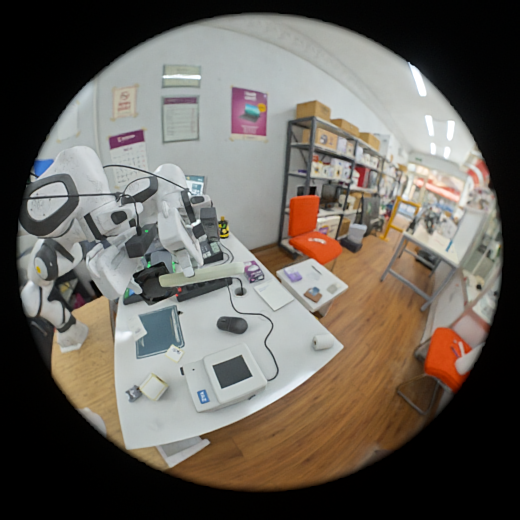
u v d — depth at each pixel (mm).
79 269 987
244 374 268
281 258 2137
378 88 1249
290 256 2186
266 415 648
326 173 1656
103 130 627
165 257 657
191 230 325
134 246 202
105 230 186
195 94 863
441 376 342
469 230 772
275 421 611
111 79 394
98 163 156
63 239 222
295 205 1454
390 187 3047
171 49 468
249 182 1647
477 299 386
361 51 620
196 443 384
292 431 545
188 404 264
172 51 486
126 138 787
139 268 303
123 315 463
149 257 666
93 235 173
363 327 1194
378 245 2622
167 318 495
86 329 436
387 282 1713
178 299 553
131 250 202
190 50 546
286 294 625
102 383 282
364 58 720
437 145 2062
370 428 451
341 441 431
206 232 325
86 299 1093
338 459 326
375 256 2268
